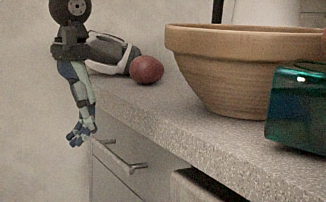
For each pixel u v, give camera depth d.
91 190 1.126
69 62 0.770
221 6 1.030
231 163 0.513
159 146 0.771
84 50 0.771
